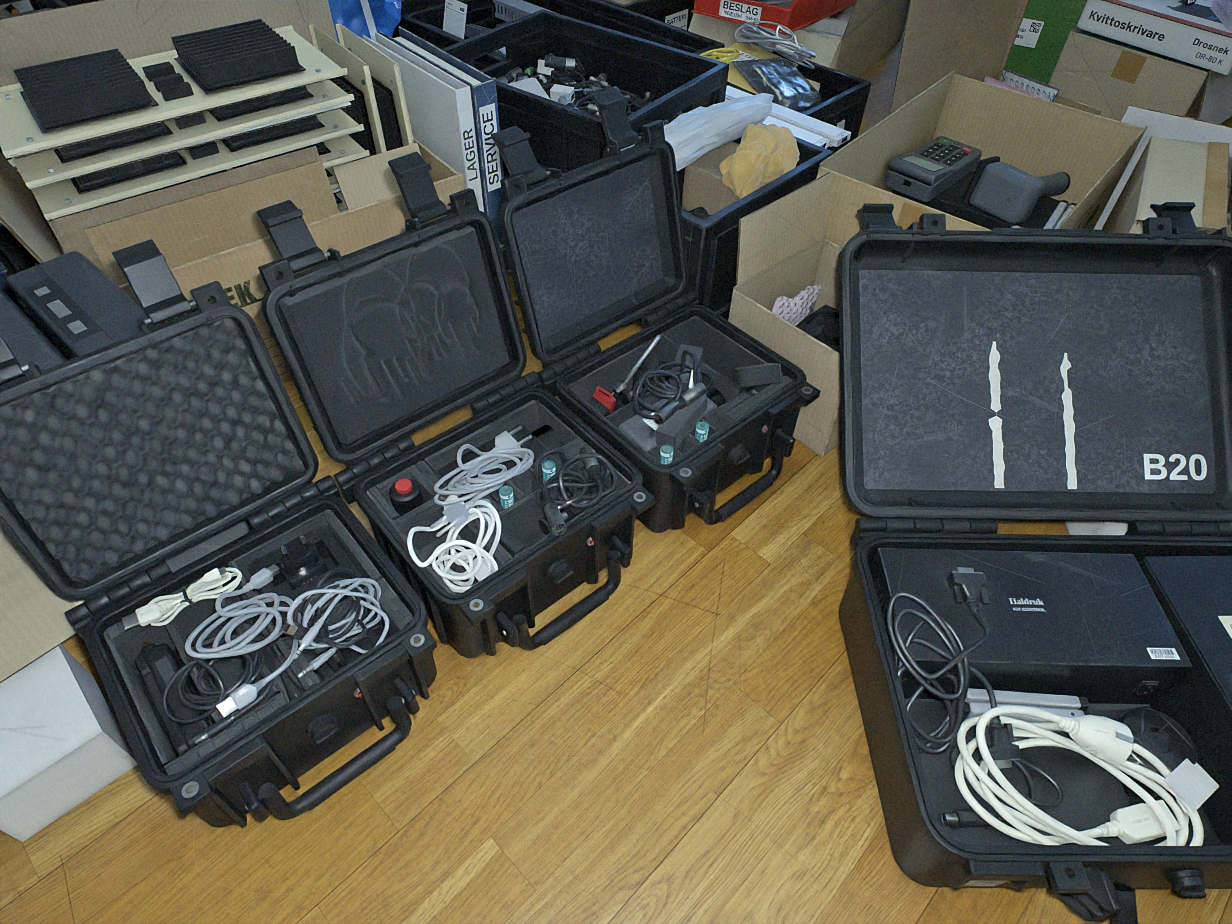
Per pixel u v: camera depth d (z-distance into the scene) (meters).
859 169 1.149
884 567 0.772
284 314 0.742
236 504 0.765
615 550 0.843
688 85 1.188
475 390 0.888
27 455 0.644
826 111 1.440
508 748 0.757
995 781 0.685
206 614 0.750
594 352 0.960
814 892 0.675
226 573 0.734
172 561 0.838
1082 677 0.721
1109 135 1.164
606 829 0.708
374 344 0.793
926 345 0.862
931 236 0.838
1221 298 0.863
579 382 0.944
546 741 0.762
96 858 0.685
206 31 1.020
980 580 0.746
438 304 0.828
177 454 0.716
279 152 1.018
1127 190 1.112
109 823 0.705
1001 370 0.860
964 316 0.866
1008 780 0.692
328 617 0.720
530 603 0.782
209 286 0.676
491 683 0.803
